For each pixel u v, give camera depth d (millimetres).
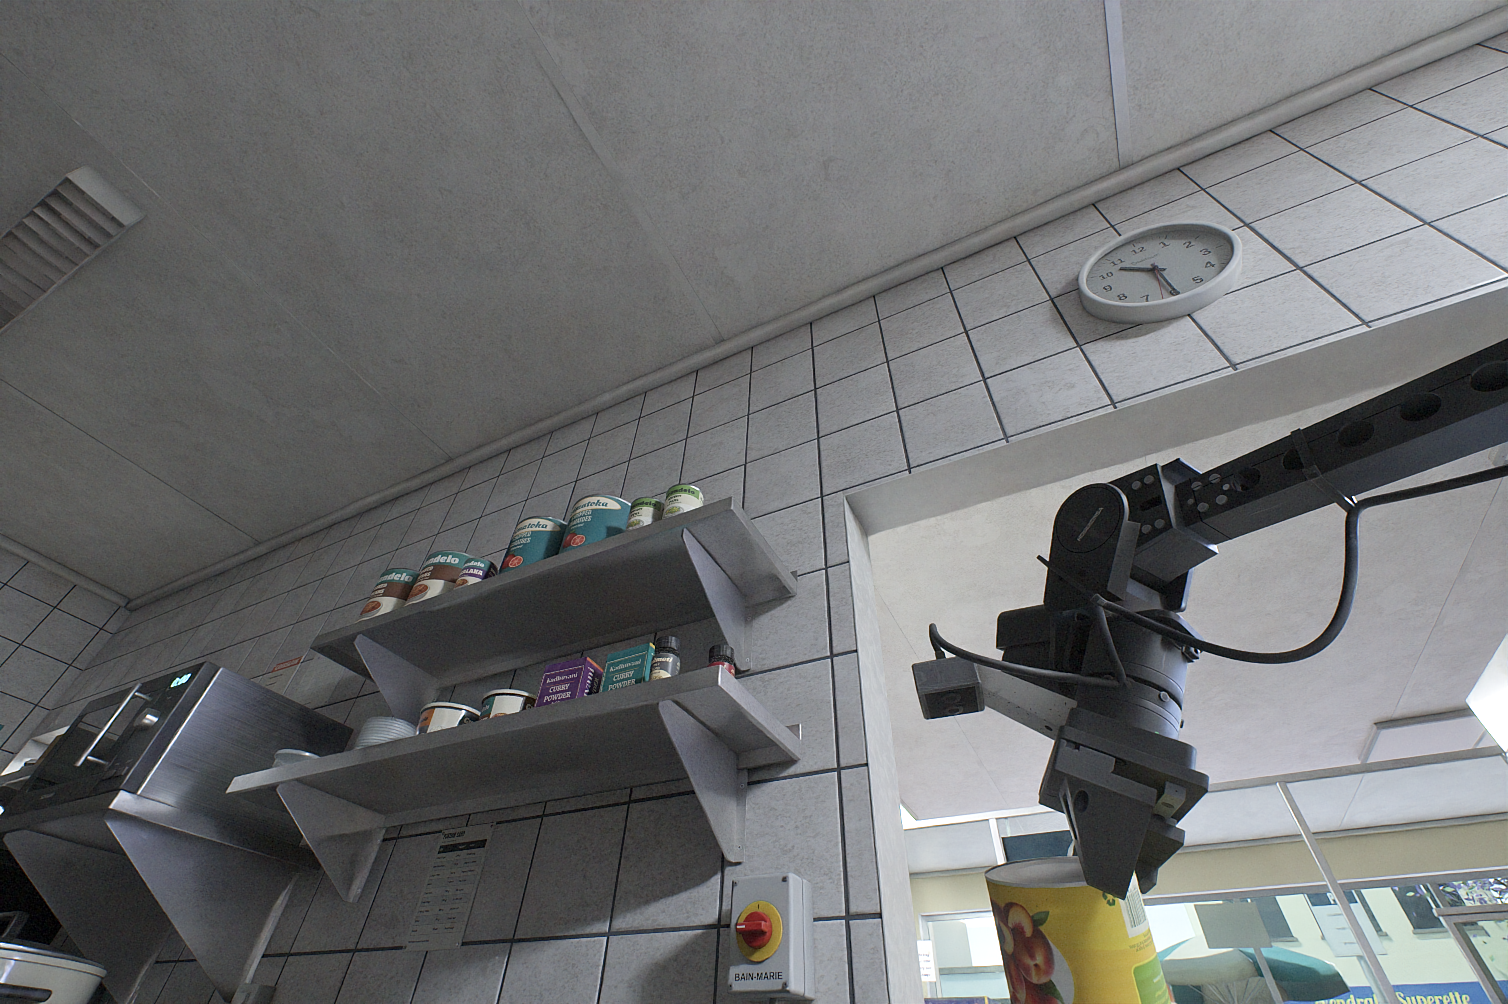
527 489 2094
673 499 1228
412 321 2017
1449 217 1137
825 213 1739
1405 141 1302
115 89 1563
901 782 4700
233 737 1374
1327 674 3424
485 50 1487
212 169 1696
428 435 2364
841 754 1021
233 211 1777
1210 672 3440
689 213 1749
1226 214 1408
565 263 1864
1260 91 1499
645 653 1141
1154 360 1240
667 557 1246
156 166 1694
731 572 1275
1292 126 1496
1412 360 1107
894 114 1560
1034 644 452
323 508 2677
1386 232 1179
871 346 1712
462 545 2054
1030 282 1574
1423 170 1232
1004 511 2571
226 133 1631
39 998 1021
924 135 1592
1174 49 1446
